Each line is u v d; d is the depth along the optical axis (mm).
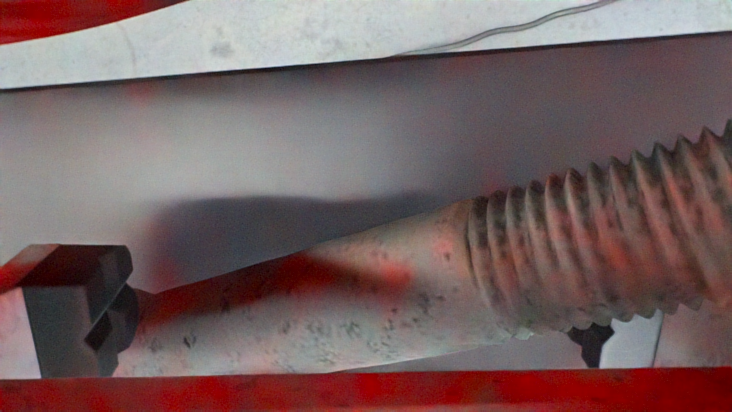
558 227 67
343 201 148
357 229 149
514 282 69
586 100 145
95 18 136
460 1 879
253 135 146
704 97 145
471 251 72
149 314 105
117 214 148
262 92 145
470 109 146
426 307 74
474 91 145
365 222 149
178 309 100
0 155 147
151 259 150
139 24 883
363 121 146
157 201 148
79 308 81
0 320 77
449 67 144
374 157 147
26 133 146
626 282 63
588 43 145
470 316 72
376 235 83
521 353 152
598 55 144
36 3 117
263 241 149
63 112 146
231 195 148
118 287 92
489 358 152
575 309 68
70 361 83
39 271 83
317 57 888
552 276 67
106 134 146
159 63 889
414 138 146
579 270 65
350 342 82
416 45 886
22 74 891
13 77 892
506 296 69
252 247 149
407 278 76
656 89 145
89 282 81
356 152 147
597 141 146
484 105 145
